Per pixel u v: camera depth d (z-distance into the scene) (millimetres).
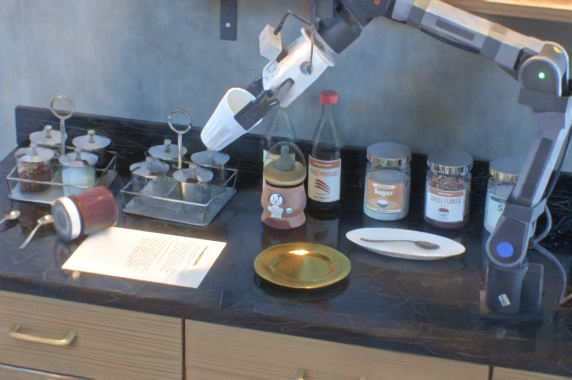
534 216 2243
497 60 2170
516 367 2232
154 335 2395
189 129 2621
